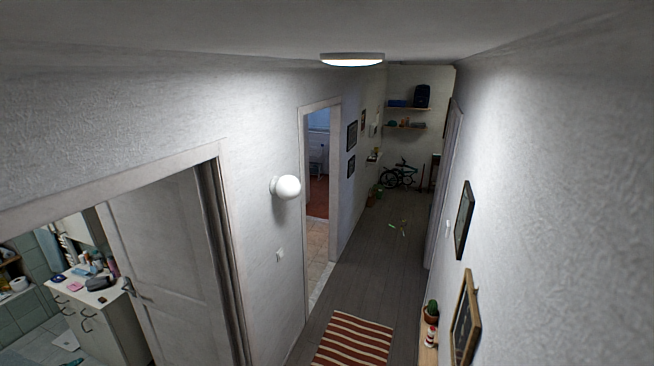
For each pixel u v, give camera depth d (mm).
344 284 3202
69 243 2215
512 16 296
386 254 3717
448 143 2798
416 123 5308
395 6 248
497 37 498
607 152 354
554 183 479
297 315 2470
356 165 3853
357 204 4321
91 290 1999
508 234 665
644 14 219
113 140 796
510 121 788
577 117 438
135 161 867
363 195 4700
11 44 529
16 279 2573
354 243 3951
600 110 382
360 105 3564
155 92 896
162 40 547
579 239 384
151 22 333
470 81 1777
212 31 415
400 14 285
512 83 826
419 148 5495
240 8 256
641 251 279
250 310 1646
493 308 691
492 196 855
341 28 384
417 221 4518
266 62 1388
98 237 1766
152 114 897
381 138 5701
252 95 1384
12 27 373
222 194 1279
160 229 1490
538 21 328
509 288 608
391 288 3143
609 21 264
